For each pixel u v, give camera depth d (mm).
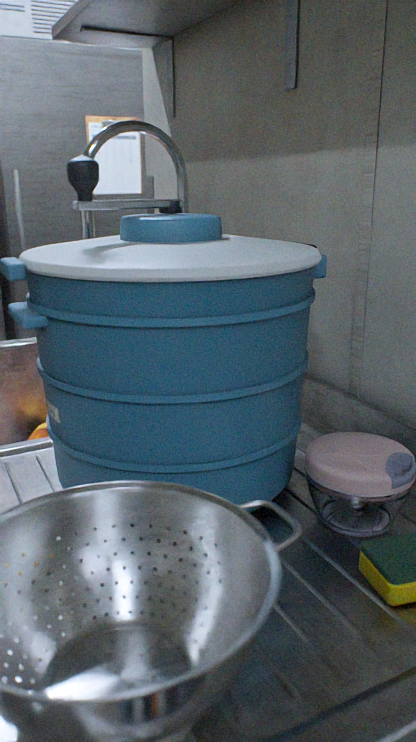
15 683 420
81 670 453
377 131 792
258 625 356
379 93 779
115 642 481
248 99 1063
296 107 943
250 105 1060
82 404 623
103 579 516
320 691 459
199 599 493
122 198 2528
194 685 330
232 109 1117
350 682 467
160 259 570
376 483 611
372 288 849
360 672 476
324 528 678
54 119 2316
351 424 903
